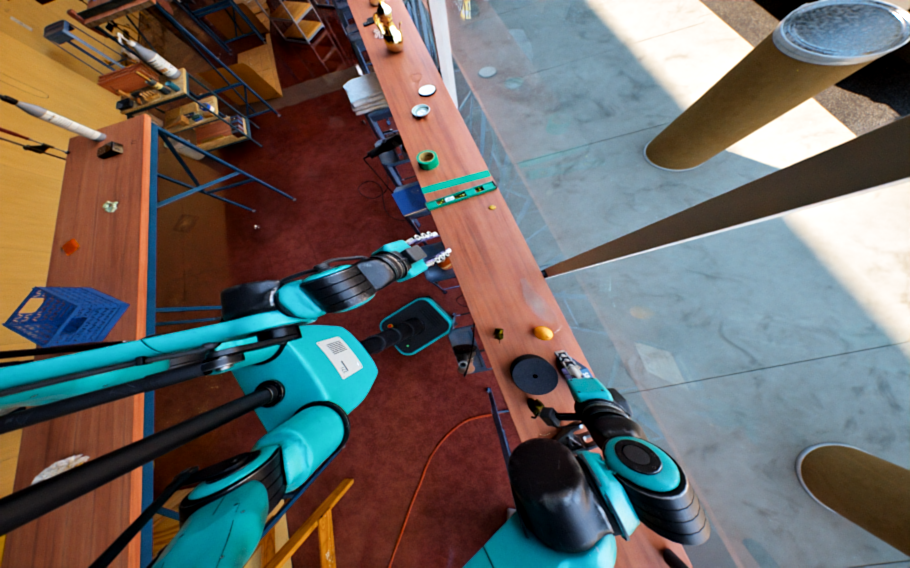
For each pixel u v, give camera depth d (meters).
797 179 0.164
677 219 0.262
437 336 1.552
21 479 0.829
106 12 1.622
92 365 0.164
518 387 0.641
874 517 1.062
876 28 0.988
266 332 0.221
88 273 1.032
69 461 0.791
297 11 2.678
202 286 2.200
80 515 0.768
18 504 0.228
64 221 1.140
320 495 1.621
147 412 0.869
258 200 2.372
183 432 0.352
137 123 1.257
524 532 0.182
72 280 1.035
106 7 1.607
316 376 0.520
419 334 1.572
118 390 0.142
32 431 0.871
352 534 1.538
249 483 0.304
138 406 0.850
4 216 1.847
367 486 1.596
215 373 0.444
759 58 1.133
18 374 0.146
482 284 0.777
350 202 2.210
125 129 1.258
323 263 0.224
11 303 1.733
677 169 1.835
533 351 0.704
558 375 0.679
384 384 1.750
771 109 1.245
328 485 1.630
